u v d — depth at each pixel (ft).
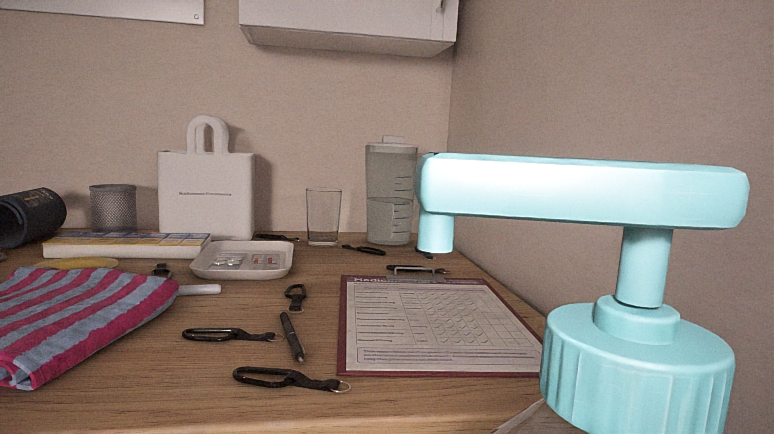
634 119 1.617
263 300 2.075
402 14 2.931
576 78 1.968
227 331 1.708
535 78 2.319
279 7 2.817
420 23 2.956
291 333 1.667
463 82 3.374
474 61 3.162
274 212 3.614
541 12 2.273
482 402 1.343
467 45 3.306
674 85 1.445
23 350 1.307
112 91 3.307
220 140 3.064
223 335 1.702
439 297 2.179
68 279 1.877
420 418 1.264
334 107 3.555
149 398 1.285
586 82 1.897
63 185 3.358
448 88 3.662
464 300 2.154
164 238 2.762
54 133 3.294
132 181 3.423
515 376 1.493
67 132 3.306
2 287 1.834
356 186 3.678
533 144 2.325
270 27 2.854
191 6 3.271
